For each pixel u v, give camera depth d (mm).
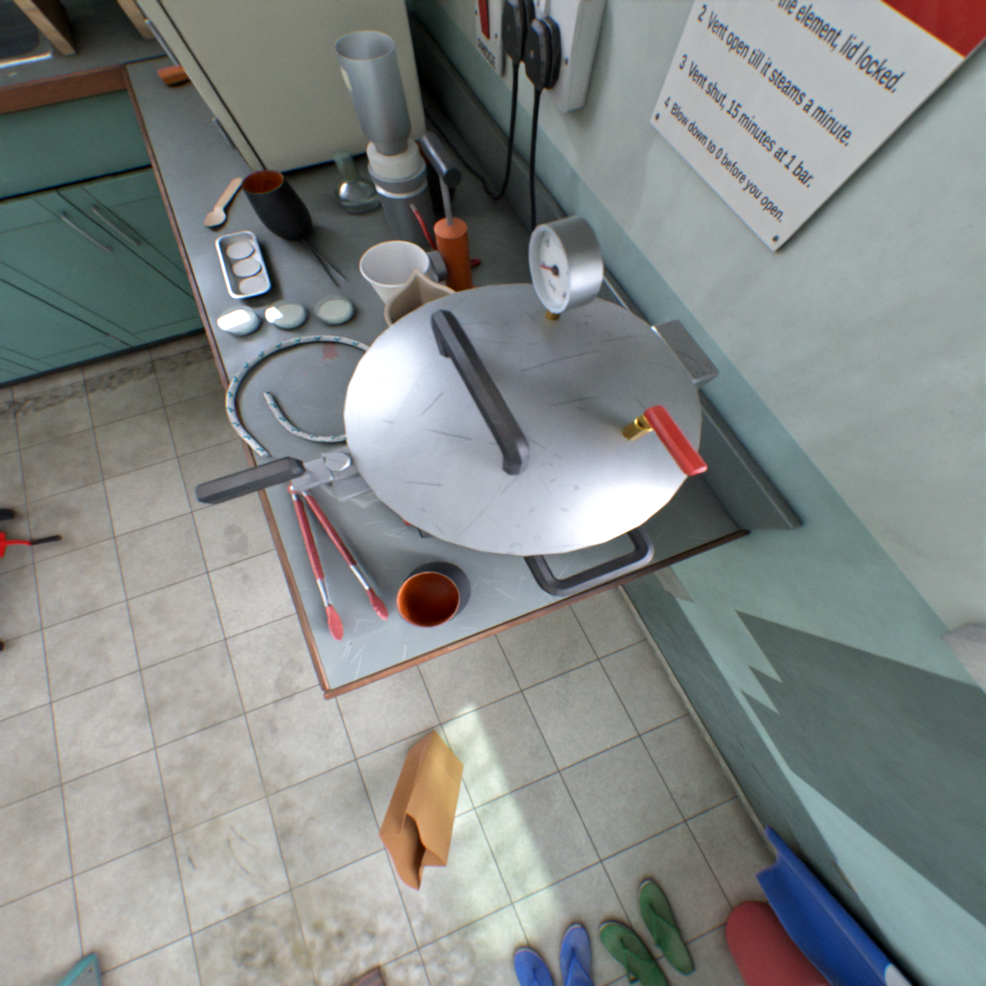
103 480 1402
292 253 611
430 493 199
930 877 469
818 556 393
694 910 1027
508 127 560
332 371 543
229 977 983
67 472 1411
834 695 476
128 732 1153
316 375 541
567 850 1067
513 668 1211
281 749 1140
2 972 985
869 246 235
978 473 238
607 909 1027
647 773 1124
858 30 194
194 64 492
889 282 235
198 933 1010
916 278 222
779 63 230
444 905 1029
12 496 1382
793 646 508
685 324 413
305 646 1229
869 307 250
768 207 274
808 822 735
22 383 1529
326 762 1130
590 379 210
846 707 466
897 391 258
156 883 1042
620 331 228
